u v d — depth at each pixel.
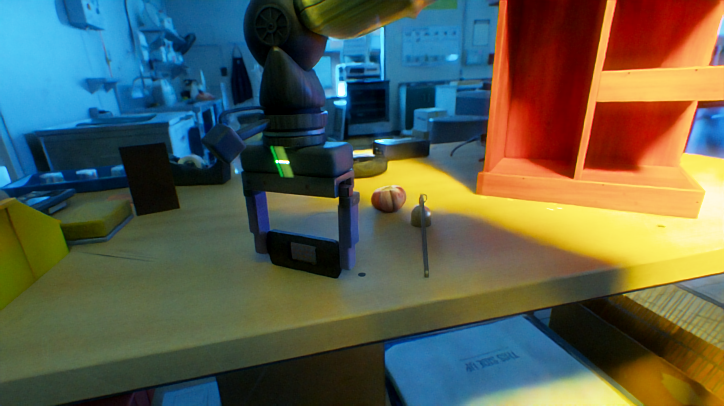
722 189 0.618
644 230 0.481
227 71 6.104
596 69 0.513
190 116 2.240
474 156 0.960
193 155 0.818
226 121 5.720
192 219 0.608
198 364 0.320
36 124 1.907
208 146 0.298
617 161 0.649
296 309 0.352
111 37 3.160
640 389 1.128
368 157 0.823
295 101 0.327
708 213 0.524
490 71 7.148
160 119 2.024
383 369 0.945
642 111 0.608
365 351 0.912
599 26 0.601
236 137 0.303
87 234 0.526
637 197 0.531
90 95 2.594
